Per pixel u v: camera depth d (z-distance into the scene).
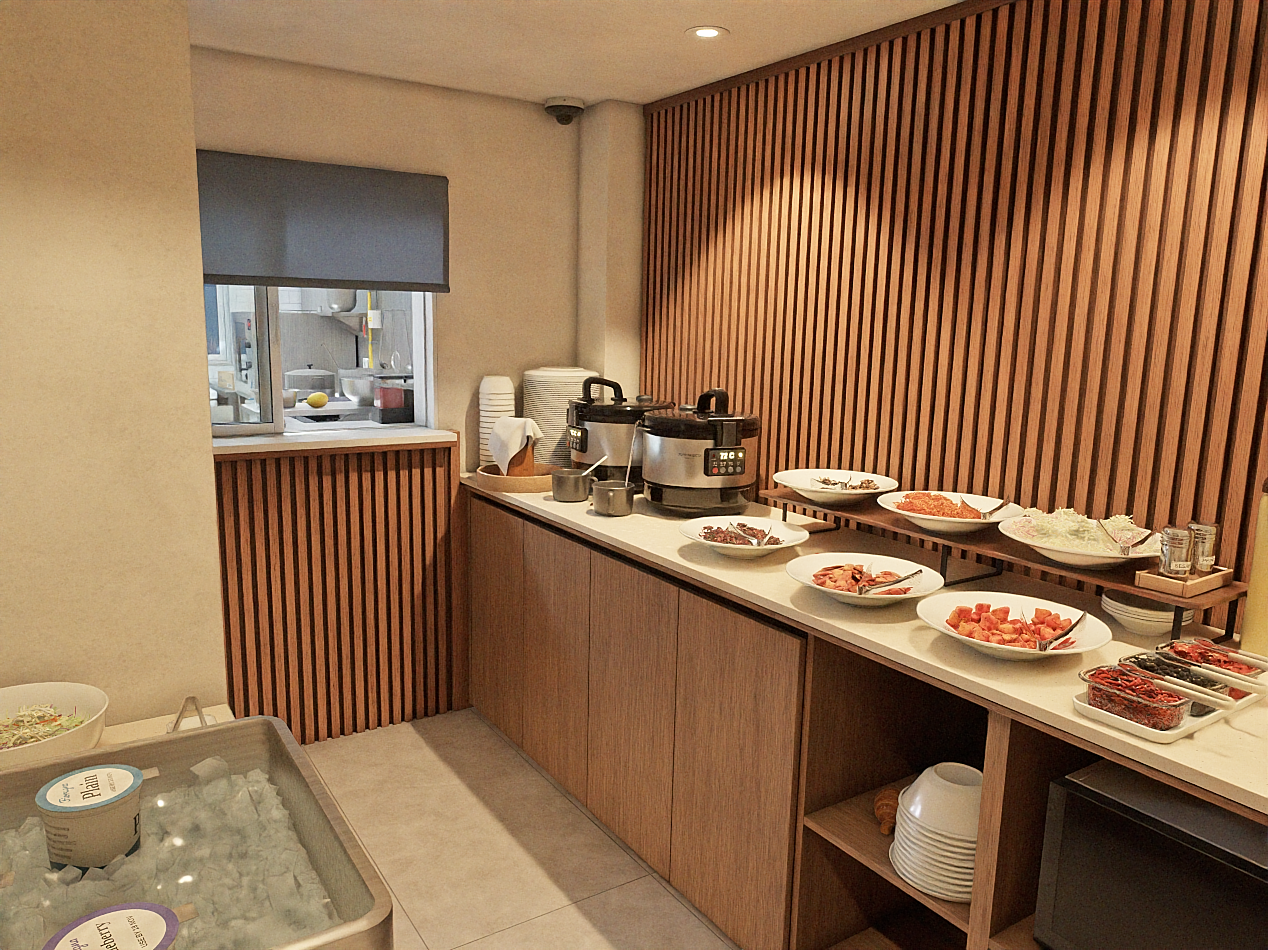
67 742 1.037
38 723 1.107
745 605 1.959
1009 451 2.107
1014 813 1.519
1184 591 1.573
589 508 2.722
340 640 3.087
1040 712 1.373
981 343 2.156
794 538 2.213
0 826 0.683
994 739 1.497
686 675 2.188
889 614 1.794
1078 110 1.910
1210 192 1.714
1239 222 1.688
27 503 1.151
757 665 1.962
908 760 2.072
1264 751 1.244
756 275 2.795
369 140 2.927
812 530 2.502
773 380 2.785
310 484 2.936
